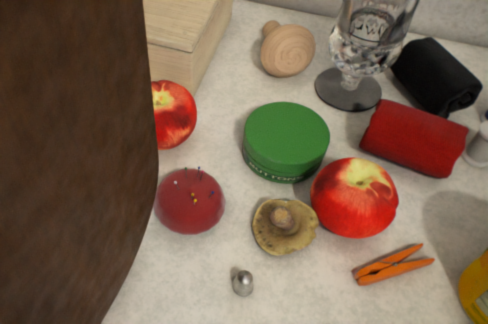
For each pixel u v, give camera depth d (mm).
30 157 223
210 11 538
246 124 495
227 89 578
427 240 455
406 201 482
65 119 239
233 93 574
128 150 326
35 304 280
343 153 519
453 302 418
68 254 297
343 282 428
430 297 421
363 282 421
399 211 474
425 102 534
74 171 266
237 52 620
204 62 573
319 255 444
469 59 614
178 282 426
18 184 222
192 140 528
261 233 445
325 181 428
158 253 444
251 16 666
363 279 420
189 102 484
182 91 490
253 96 571
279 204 453
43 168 236
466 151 511
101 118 274
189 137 531
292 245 431
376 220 409
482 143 487
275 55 556
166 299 417
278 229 443
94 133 272
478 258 406
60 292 306
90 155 277
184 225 435
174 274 431
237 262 439
